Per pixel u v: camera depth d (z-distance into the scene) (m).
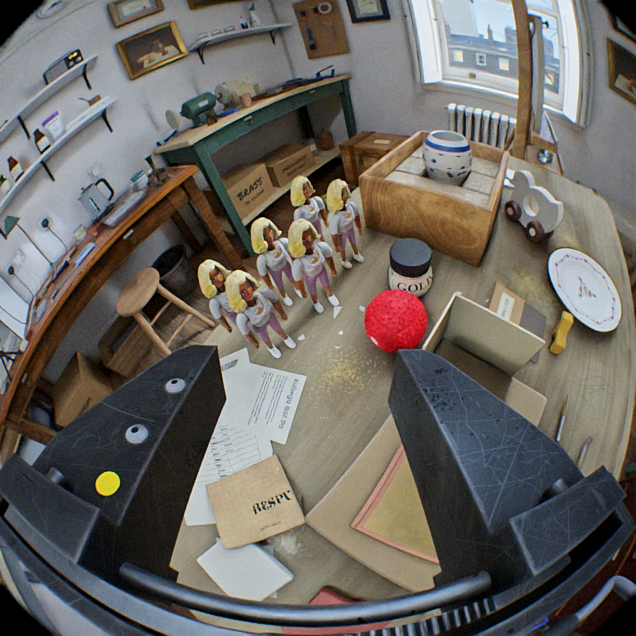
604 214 0.341
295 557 0.189
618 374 0.187
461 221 0.302
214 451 0.270
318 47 1.358
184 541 0.205
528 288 0.301
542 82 0.311
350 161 1.782
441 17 0.766
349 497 0.198
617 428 0.153
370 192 0.364
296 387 0.300
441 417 0.060
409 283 0.309
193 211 1.722
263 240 0.275
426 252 0.294
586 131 0.709
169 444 0.051
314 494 0.228
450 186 0.347
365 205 0.392
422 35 0.833
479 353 0.241
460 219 0.300
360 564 0.174
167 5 0.551
